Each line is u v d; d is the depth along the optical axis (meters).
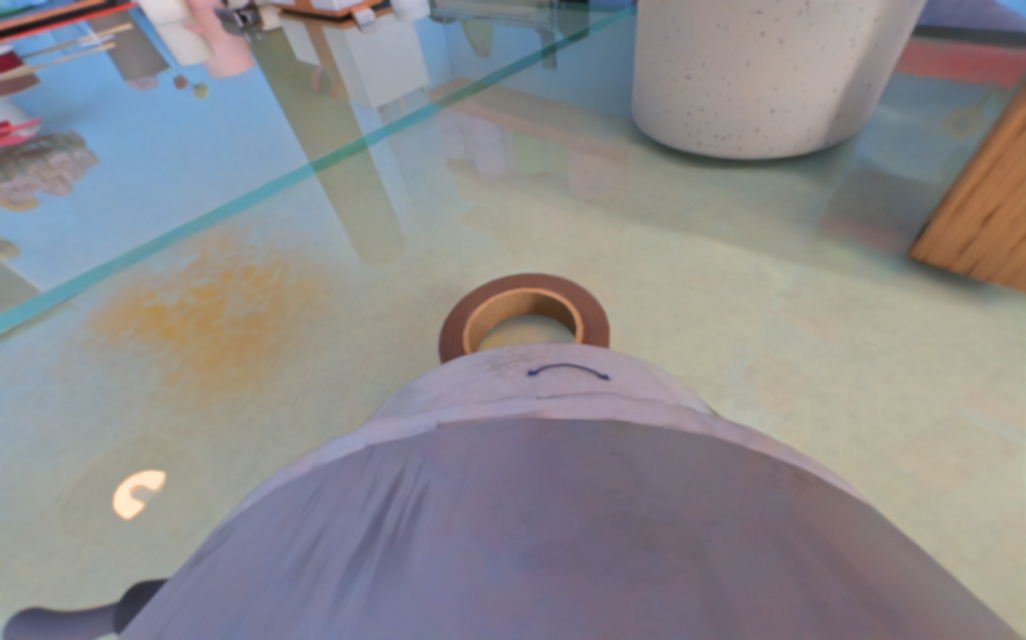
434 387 0.069
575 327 0.148
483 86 0.363
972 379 0.133
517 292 0.159
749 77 0.190
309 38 0.592
